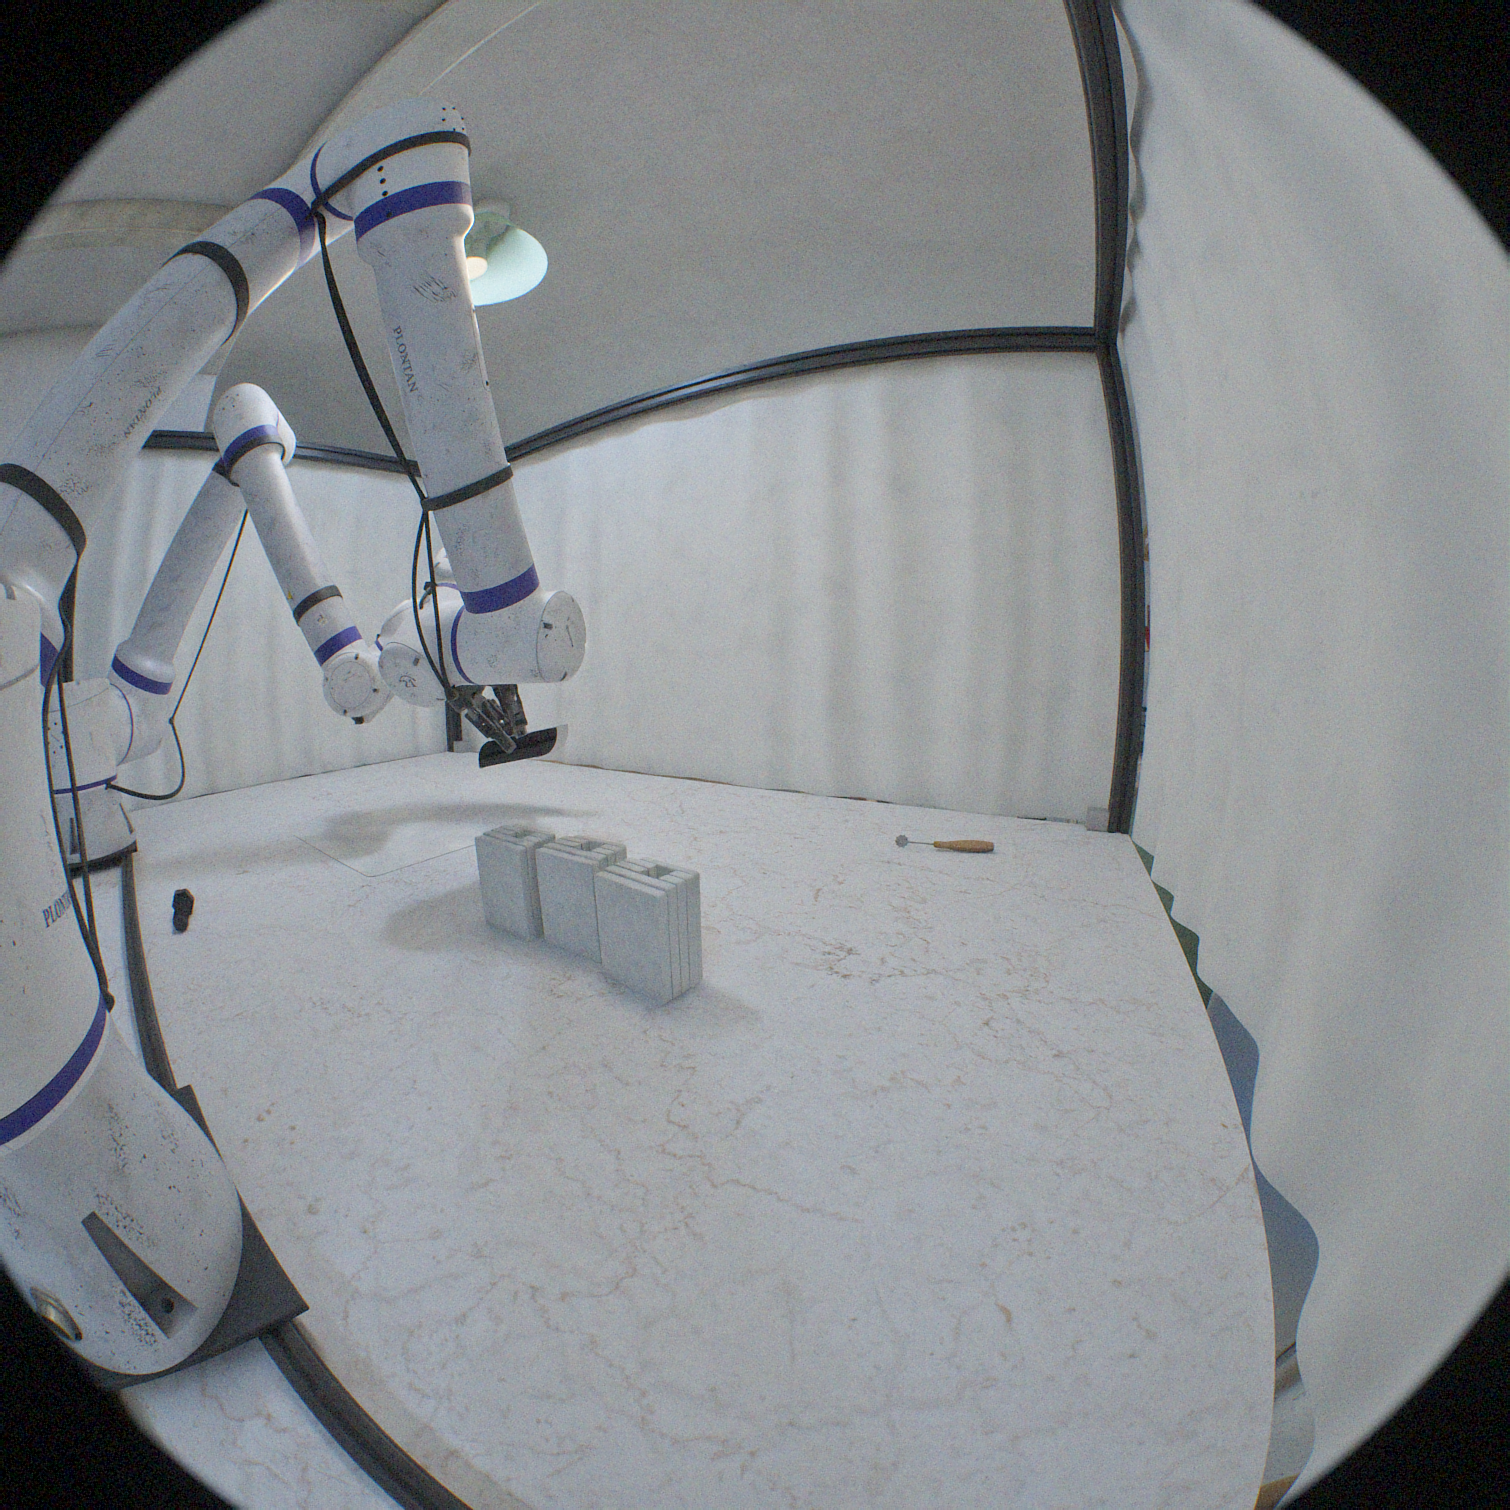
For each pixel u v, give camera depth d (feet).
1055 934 1.731
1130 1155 0.754
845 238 3.158
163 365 0.529
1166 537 2.221
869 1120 0.975
